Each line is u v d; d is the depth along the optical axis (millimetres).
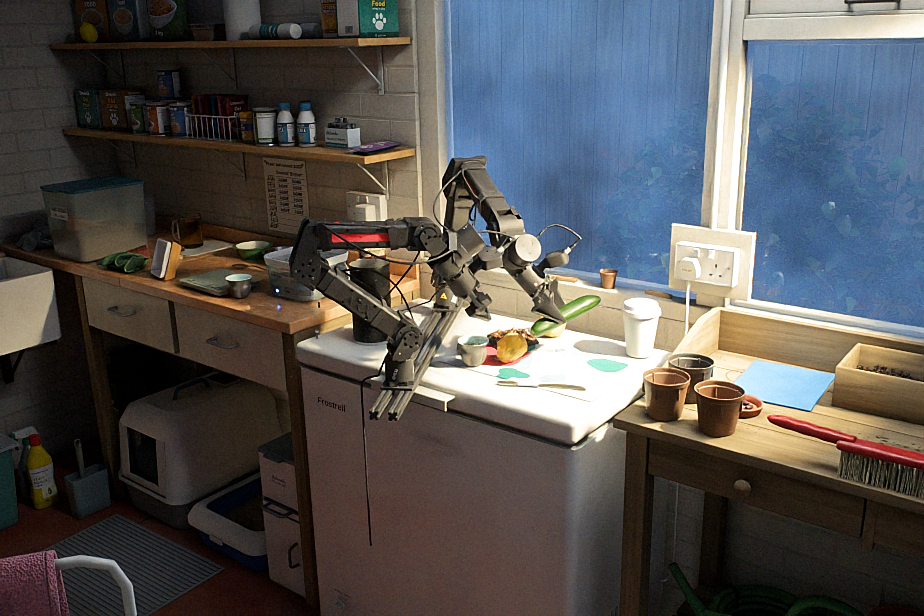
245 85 2927
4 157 3173
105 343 3617
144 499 3027
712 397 1679
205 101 2838
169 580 2675
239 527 2726
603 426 1849
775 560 2144
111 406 3075
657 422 1692
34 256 3048
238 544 2680
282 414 3254
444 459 1979
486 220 2018
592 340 2174
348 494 2228
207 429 2934
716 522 2150
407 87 2496
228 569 2732
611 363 2017
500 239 1946
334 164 2757
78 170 3402
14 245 3191
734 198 2023
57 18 3241
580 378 1934
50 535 2942
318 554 2374
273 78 2833
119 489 3157
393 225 1741
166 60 3160
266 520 2589
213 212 3211
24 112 3203
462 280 1831
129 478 3029
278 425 3187
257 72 2874
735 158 1986
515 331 2193
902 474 1454
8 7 3099
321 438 2240
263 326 2332
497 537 1935
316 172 2817
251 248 2993
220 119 2816
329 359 2136
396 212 2642
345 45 2319
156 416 2913
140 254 2866
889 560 1968
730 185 1998
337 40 2333
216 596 2601
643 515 1755
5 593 873
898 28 1712
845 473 1484
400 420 2038
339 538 2297
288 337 2296
